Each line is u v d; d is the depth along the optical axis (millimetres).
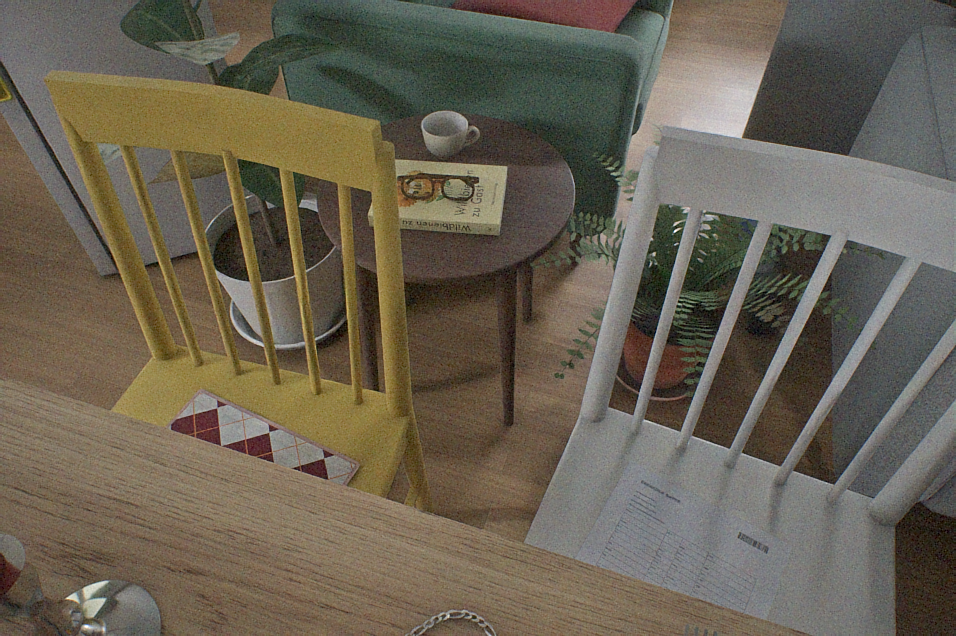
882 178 597
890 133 1314
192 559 509
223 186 1677
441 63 1387
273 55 1197
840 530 823
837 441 1191
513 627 475
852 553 804
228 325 925
